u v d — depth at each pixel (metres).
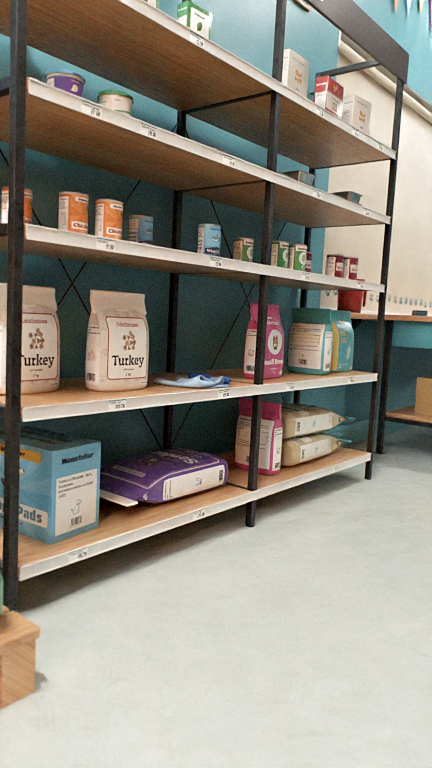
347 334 2.709
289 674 1.240
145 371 1.748
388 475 2.916
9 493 1.339
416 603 1.587
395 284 4.042
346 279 2.425
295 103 2.053
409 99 3.821
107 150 1.717
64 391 1.625
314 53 2.907
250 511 2.089
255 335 2.190
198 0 2.270
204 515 1.884
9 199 1.281
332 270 2.570
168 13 2.162
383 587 1.672
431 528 2.183
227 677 1.218
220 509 1.946
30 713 1.080
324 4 2.066
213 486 2.027
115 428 2.182
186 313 2.407
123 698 1.135
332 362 2.662
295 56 2.152
